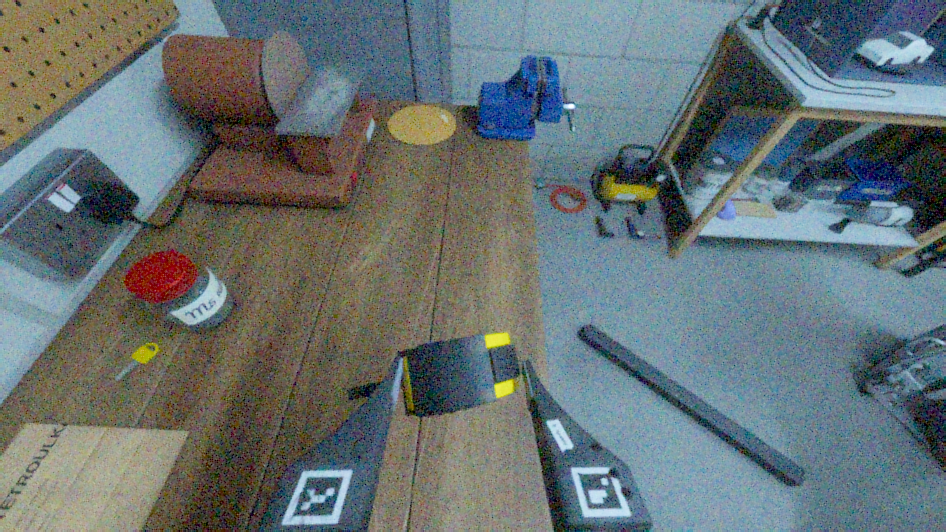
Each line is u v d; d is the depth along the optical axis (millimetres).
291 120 522
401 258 544
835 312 1621
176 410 402
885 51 1099
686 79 1563
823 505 1169
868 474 1232
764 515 1142
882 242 1622
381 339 466
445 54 1261
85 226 437
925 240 1607
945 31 1188
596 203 1948
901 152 1815
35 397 401
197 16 642
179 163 617
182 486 361
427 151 700
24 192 390
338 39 725
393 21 696
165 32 580
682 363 1430
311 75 599
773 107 1534
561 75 1557
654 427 1280
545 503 371
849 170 1720
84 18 442
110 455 369
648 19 1373
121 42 488
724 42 1367
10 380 405
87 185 437
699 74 1544
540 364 459
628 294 1610
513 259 556
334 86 583
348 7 678
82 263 435
